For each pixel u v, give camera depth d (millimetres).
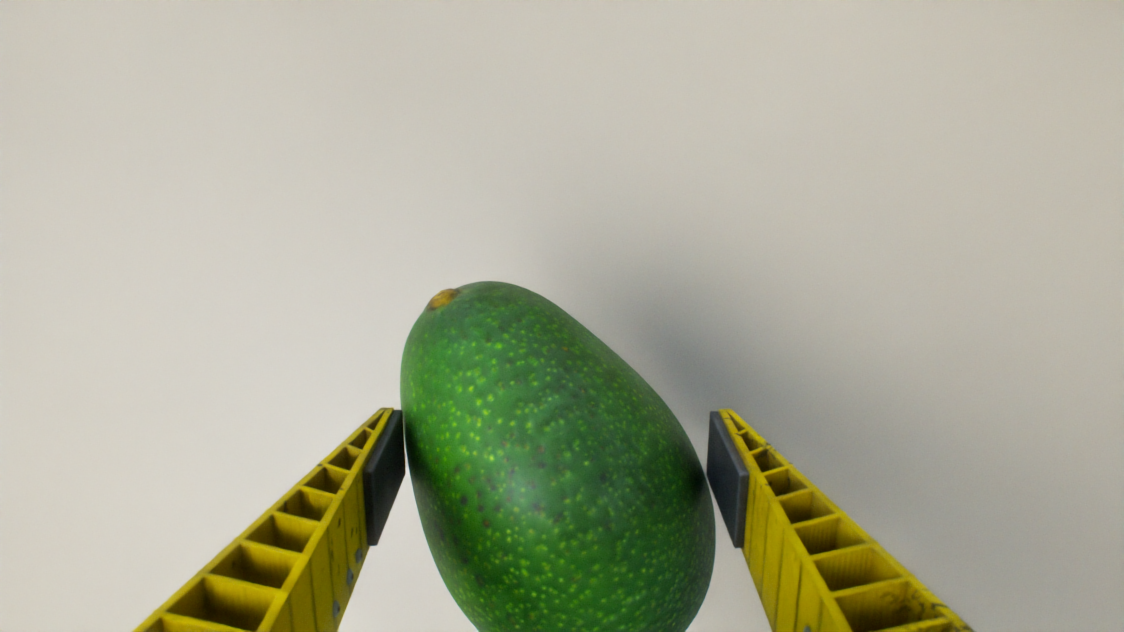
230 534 373
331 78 378
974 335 377
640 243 377
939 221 378
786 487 156
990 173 379
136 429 374
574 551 161
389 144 378
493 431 168
